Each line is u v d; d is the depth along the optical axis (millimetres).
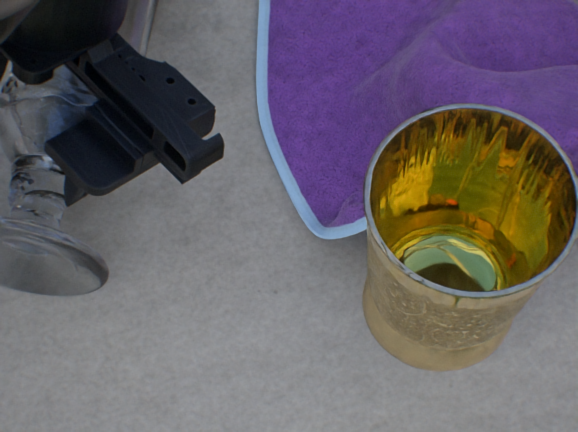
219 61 598
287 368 539
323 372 538
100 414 530
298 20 603
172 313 548
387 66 563
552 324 547
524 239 514
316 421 529
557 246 467
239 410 531
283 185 573
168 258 559
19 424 528
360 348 542
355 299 551
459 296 430
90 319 547
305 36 599
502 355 541
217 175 575
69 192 512
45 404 532
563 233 461
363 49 593
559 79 529
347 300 551
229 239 562
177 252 560
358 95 579
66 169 452
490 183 506
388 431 528
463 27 555
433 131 472
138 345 543
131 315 548
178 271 556
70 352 541
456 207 532
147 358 540
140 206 568
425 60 534
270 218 566
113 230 564
